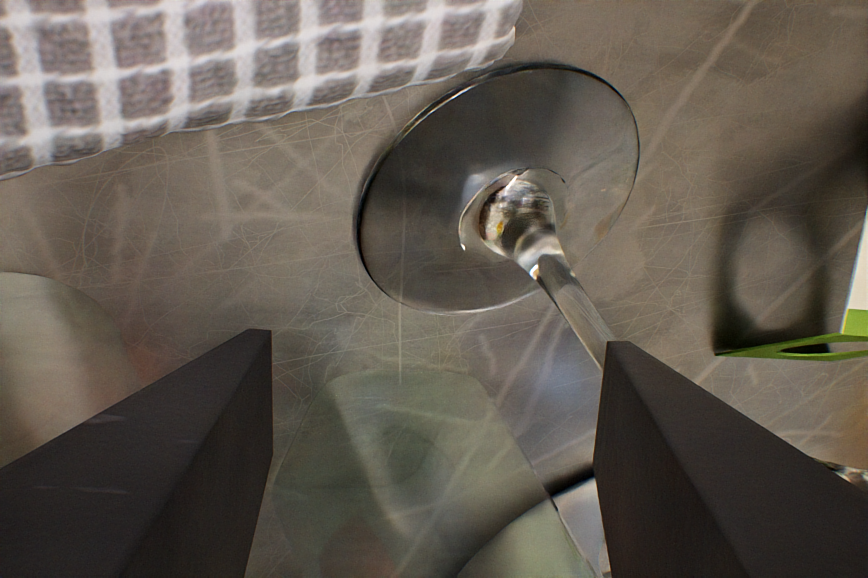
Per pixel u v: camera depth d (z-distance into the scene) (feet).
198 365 0.308
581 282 1.426
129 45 0.798
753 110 1.362
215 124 0.889
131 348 1.256
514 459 1.571
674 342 1.545
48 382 1.245
